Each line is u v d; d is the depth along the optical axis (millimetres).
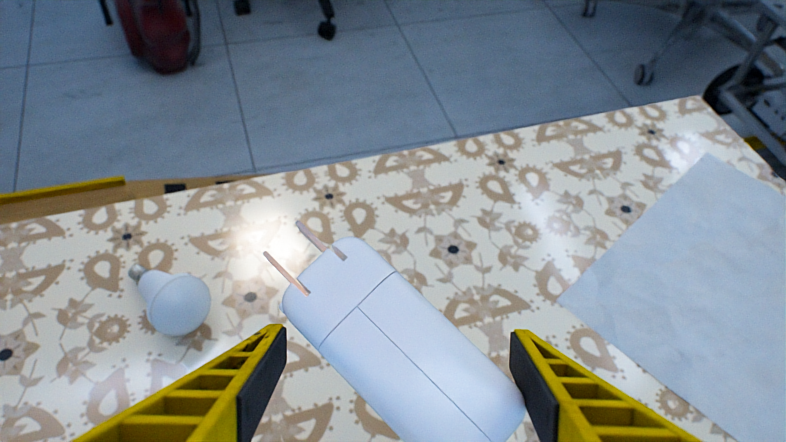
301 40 2069
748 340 506
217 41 2035
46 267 510
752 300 533
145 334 477
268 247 538
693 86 2037
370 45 2075
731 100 1670
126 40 1815
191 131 1750
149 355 465
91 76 1877
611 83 2021
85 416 433
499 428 140
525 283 530
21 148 1665
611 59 2109
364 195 584
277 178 592
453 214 576
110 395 444
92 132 1722
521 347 153
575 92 1978
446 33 2150
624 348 494
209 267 520
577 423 109
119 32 2031
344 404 450
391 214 571
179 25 1788
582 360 486
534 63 2067
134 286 504
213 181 1541
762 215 599
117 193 1453
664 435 105
